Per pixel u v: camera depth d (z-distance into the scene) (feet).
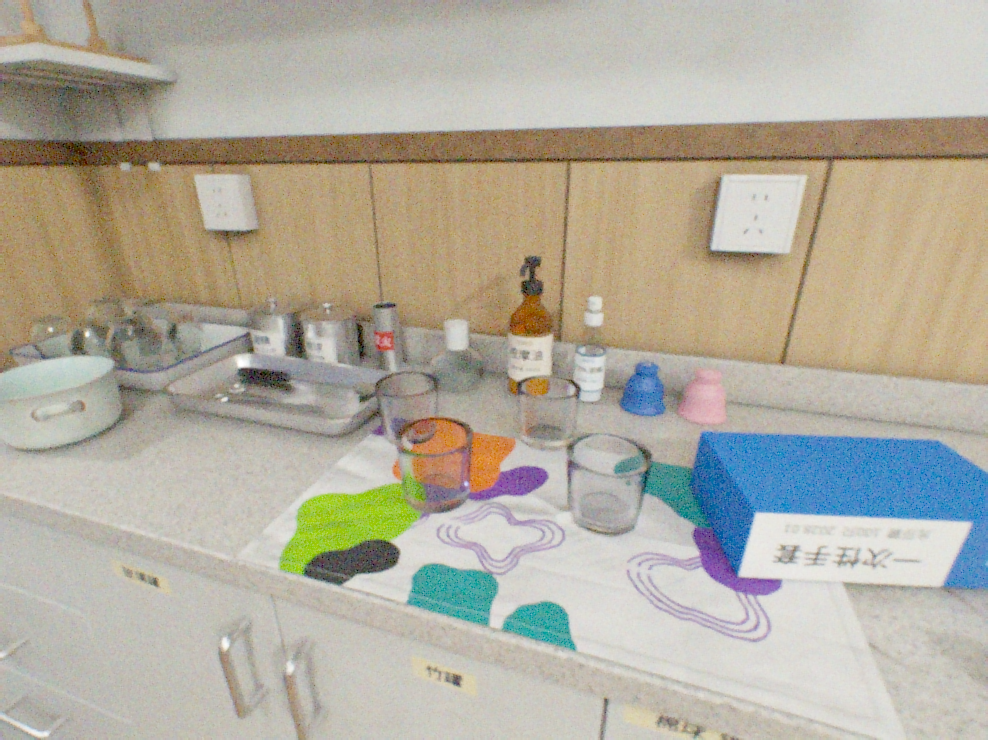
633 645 1.114
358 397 2.304
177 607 1.664
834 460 1.410
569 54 2.003
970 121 1.682
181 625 1.701
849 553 1.234
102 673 2.069
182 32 2.505
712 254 2.093
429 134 2.278
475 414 2.154
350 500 1.599
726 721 1.017
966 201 1.768
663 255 2.156
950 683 1.033
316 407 2.170
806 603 1.217
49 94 2.799
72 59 2.151
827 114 1.813
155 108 2.721
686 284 2.170
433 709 1.412
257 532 1.471
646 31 1.894
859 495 1.262
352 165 2.463
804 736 0.967
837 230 1.922
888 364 2.035
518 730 1.323
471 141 2.230
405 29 2.165
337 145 2.440
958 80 1.670
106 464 1.811
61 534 1.735
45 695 2.385
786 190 1.847
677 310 2.222
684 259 2.135
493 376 2.537
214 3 2.396
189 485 1.689
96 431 1.980
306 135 2.483
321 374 2.468
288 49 2.363
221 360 2.499
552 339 2.256
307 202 2.620
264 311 2.577
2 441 1.968
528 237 2.315
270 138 2.542
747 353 2.195
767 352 2.167
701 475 1.539
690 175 2.012
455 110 2.223
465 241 2.421
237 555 1.377
